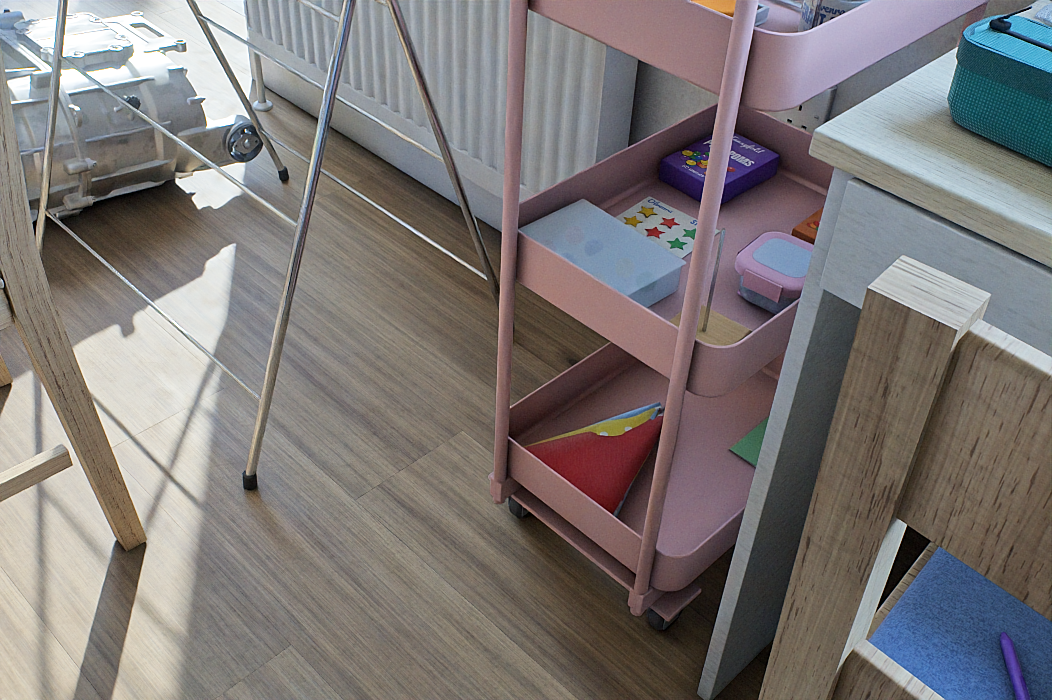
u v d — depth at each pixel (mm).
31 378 1590
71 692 1208
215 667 1239
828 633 488
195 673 1233
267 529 1394
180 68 1866
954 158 745
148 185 1922
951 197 715
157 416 1541
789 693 539
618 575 1262
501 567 1364
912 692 492
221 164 1948
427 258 1855
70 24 1910
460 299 1773
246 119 1946
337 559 1363
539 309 1761
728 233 1220
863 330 374
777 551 1121
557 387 1385
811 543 460
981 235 719
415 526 1408
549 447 1328
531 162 1635
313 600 1314
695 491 1319
